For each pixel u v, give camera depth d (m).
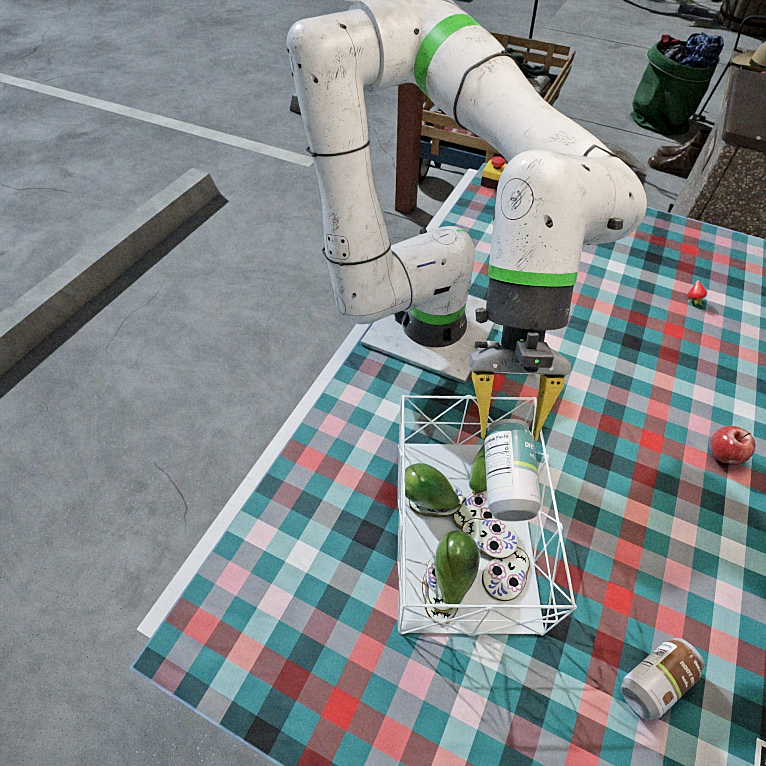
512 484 0.630
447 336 1.191
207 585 0.877
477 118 0.732
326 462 1.022
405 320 1.208
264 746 0.739
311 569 0.895
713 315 1.280
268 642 0.824
